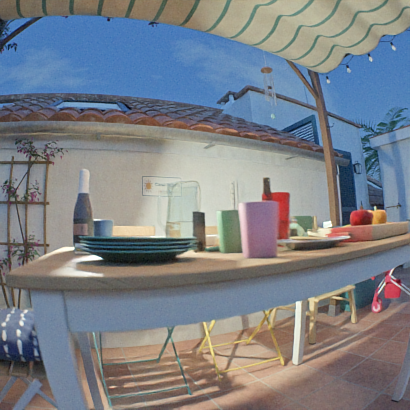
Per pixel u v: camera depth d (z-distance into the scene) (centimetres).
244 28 159.7
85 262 41.0
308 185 251.0
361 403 75.5
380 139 438.4
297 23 157.2
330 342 153.6
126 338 166.9
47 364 24.4
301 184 246.9
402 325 145.8
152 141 188.7
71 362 25.9
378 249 50.7
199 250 69.2
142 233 145.9
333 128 465.4
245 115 398.3
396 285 182.4
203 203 202.5
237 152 217.6
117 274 29.2
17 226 144.2
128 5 128.0
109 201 173.9
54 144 158.5
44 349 24.7
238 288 38.0
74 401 24.8
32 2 97.7
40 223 151.9
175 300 34.0
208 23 154.5
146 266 37.9
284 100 416.0
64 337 26.2
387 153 434.1
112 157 177.4
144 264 40.6
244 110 400.6
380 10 112.0
